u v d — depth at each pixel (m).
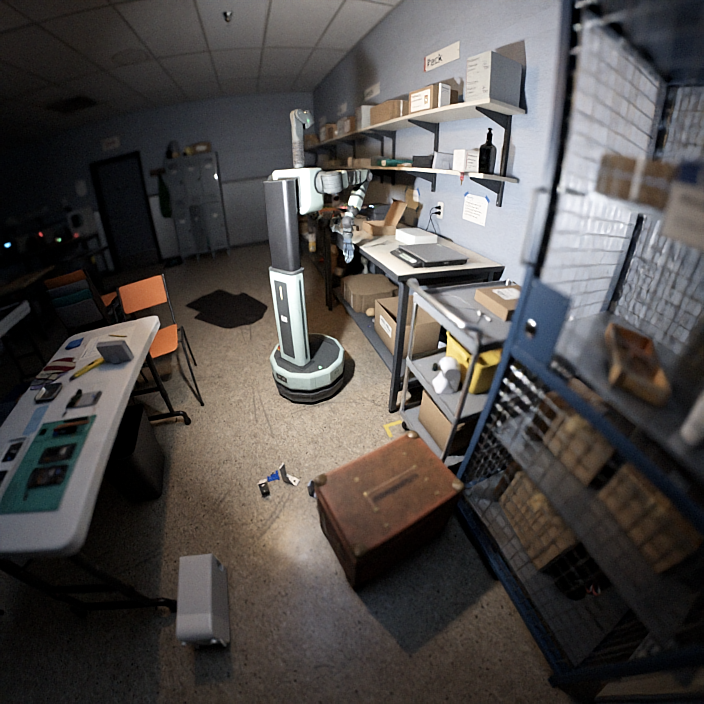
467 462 1.066
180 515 1.236
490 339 0.975
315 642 0.828
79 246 4.245
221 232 4.727
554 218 0.586
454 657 0.750
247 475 1.461
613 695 0.451
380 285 2.540
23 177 3.205
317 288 3.532
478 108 1.085
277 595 0.974
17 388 1.823
